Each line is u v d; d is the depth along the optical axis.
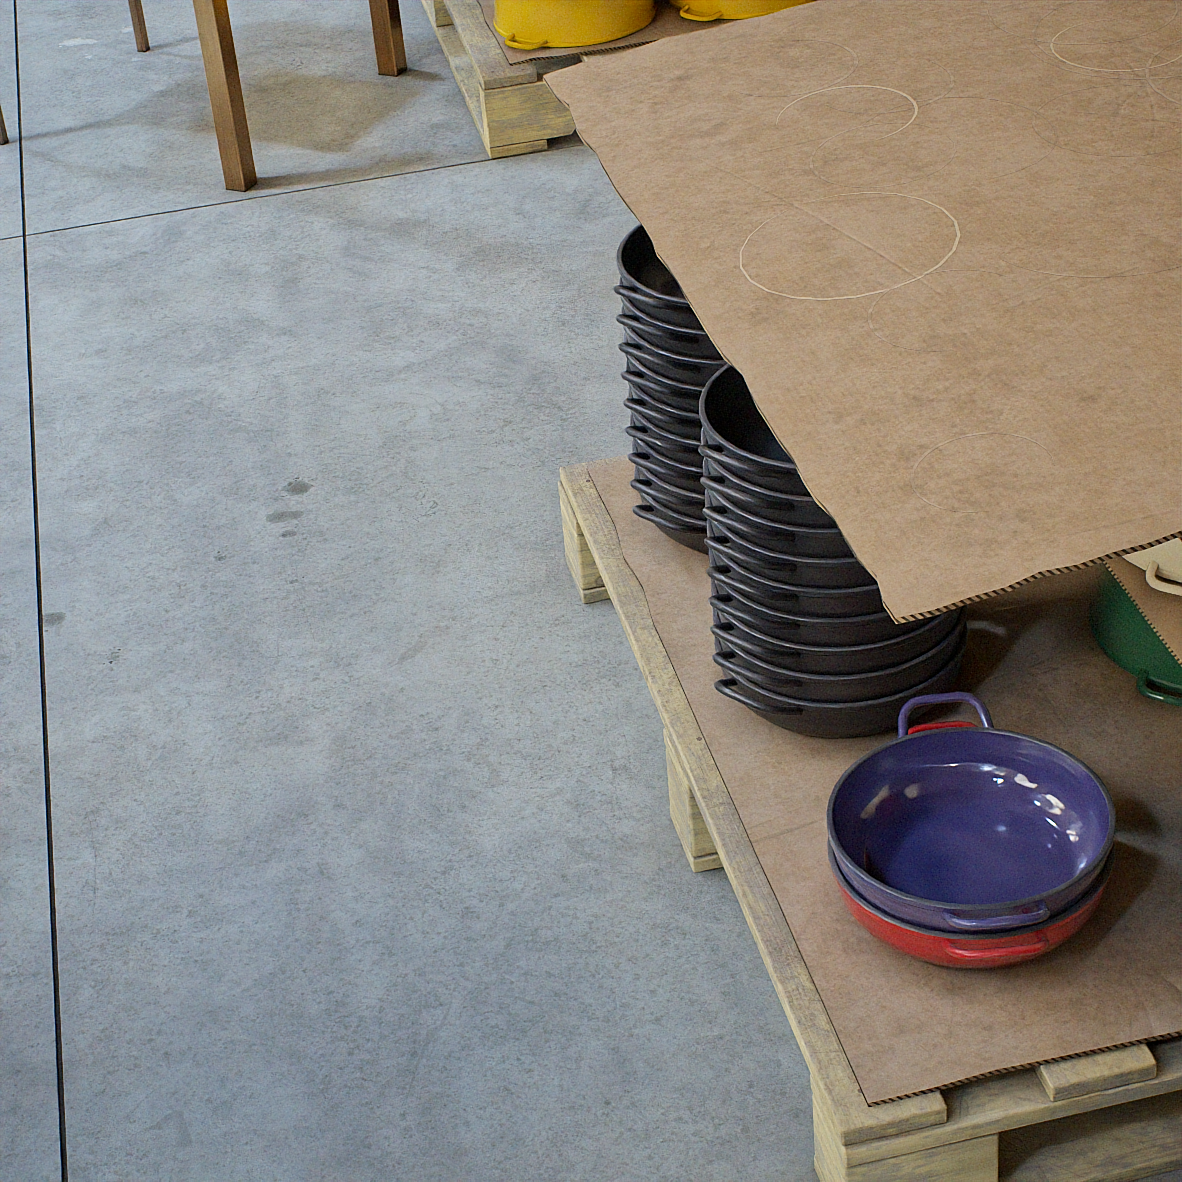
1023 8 2.688
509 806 2.714
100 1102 2.390
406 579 3.104
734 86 2.603
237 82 4.028
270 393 3.531
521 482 3.274
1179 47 2.566
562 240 3.861
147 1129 2.355
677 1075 2.357
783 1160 2.257
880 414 2.038
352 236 3.935
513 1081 2.368
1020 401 2.016
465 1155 2.294
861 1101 2.119
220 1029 2.460
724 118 2.544
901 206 2.324
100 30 4.789
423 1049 2.414
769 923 2.315
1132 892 2.300
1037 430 1.977
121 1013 2.491
